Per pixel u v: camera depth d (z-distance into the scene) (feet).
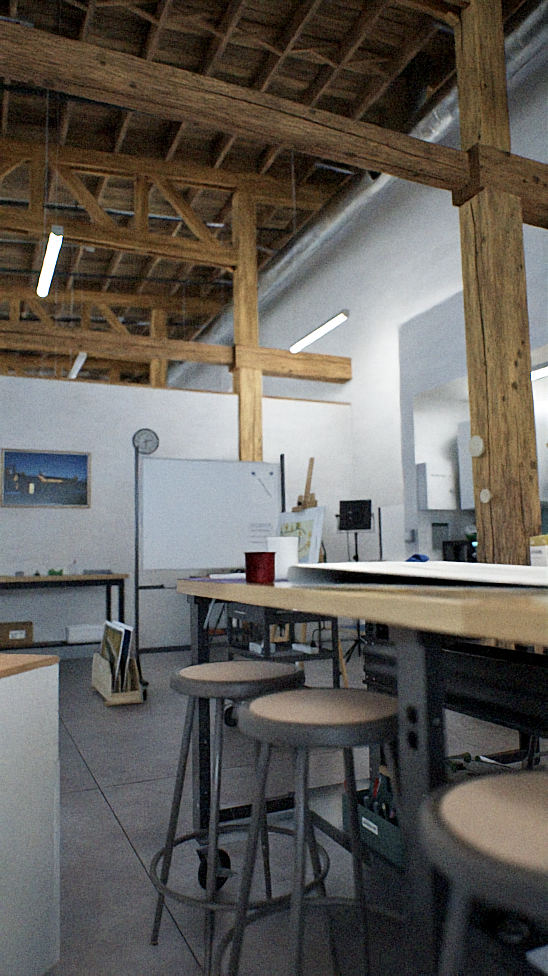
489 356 13.519
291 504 27.049
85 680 18.836
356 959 5.536
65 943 5.844
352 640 26.602
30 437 23.151
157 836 8.114
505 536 13.038
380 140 13.057
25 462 22.934
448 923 2.494
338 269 29.860
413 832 3.427
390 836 5.580
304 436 27.593
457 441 20.187
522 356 13.631
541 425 16.843
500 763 7.874
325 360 28.120
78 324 46.530
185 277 38.115
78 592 23.316
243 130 12.105
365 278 27.751
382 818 5.698
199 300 41.436
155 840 7.999
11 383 23.061
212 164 27.235
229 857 6.882
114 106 21.662
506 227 13.806
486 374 13.611
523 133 19.736
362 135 12.888
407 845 3.471
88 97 11.124
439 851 2.274
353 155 12.929
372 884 6.815
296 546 6.194
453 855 2.199
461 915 2.469
